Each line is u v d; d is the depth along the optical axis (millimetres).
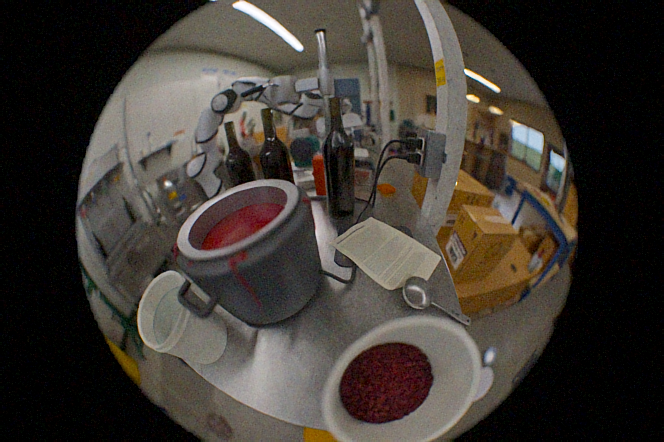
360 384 102
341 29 1245
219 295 129
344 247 323
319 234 371
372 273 267
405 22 650
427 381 84
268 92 458
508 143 2116
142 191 886
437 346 97
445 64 134
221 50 1073
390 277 256
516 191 2234
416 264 266
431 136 252
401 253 294
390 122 4037
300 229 159
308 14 726
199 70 1003
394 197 488
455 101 185
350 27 1156
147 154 763
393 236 336
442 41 87
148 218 1017
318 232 377
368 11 309
